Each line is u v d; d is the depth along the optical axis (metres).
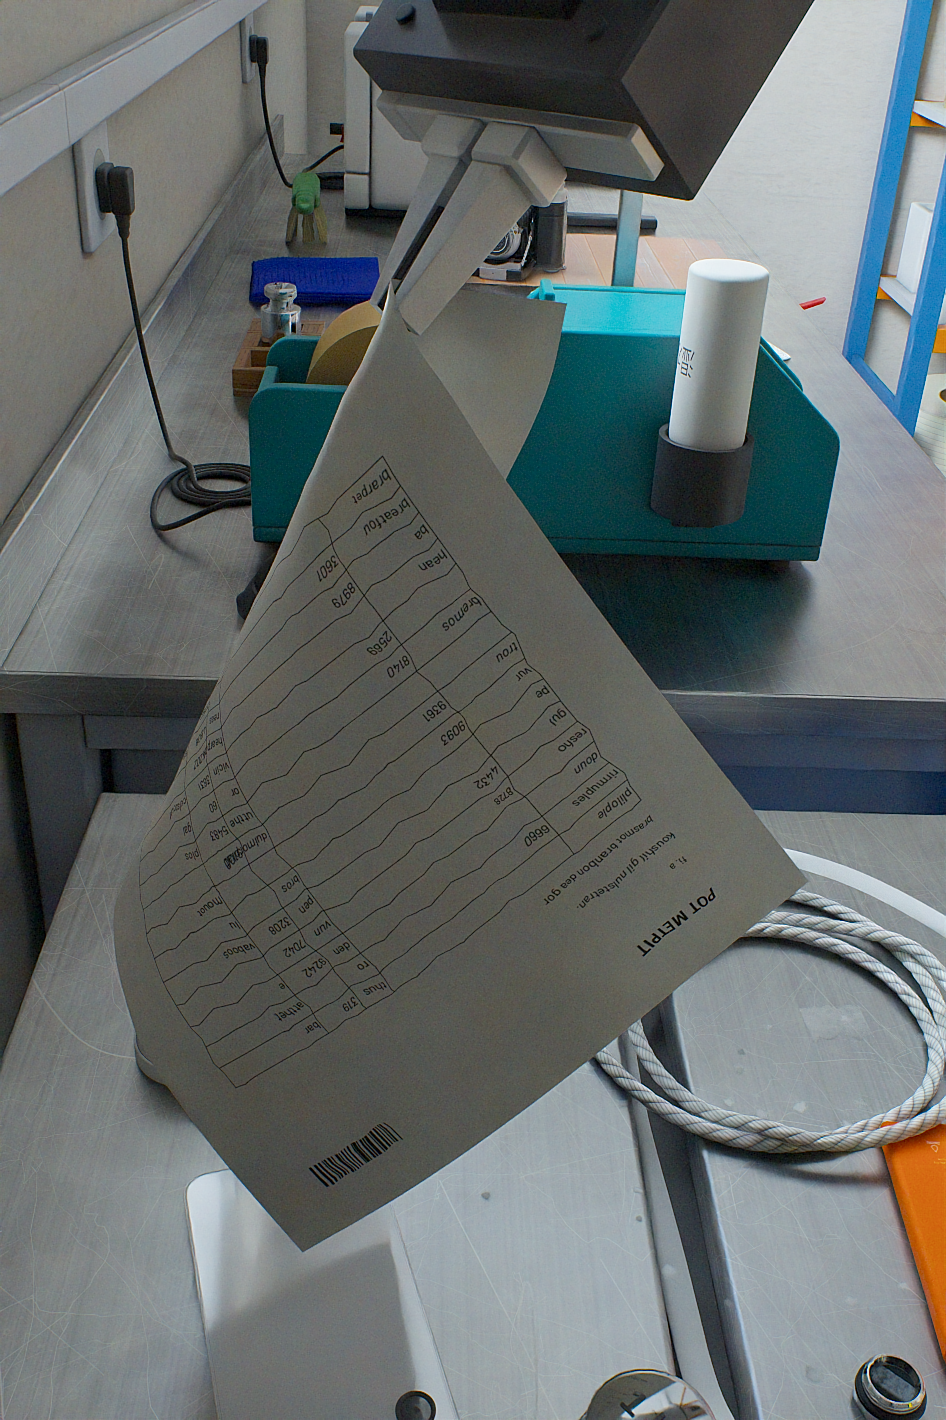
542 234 1.691
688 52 0.341
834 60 2.899
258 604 0.413
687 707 0.842
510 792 0.412
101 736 0.872
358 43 0.393
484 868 0.420
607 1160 0.579
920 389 2.805
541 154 0.364
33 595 0.887
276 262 1.631
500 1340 0.505
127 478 1.085
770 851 0.439
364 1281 0.514
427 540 0.383
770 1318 0.518
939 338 2.754
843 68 2.908
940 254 2.668
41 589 0.906
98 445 1.054
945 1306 0.514
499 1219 0.551
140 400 1.207
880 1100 0.615
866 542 1.047
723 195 3.033
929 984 0.671
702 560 1.005
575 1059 0.452
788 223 3.067
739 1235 0.549
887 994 0.675
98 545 0.977
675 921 0.440
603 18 0.337
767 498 0.965
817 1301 0.525
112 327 1.153
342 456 0.379
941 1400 0.493
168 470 1.103
